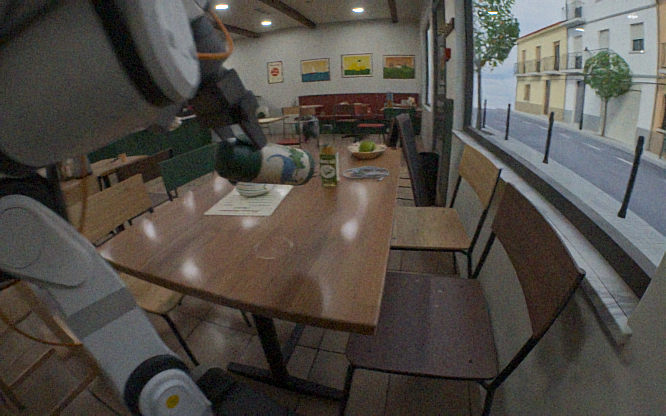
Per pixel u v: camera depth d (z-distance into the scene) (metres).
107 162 1.854
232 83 0.327
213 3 3.630
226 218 0.708
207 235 0.624
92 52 0.070
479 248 1.224
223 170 0.382
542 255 0.481
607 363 0.278
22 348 0.852
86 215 0.794
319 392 0.903
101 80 0.079
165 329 1.218
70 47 0.065
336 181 0.880
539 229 0.521
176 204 0.826
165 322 1.265
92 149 0.128
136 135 3.693
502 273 0.887
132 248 0.570
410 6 4.562
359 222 0.654
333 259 0.519
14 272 0.155
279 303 0.412
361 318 0.377
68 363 0.882
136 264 0.507
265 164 0.414
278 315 0.406
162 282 0.470
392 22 5.528
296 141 3.404
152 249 0.566
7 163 0.076
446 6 1.925
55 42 0.061
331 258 0.522
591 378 0.306
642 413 0.161
